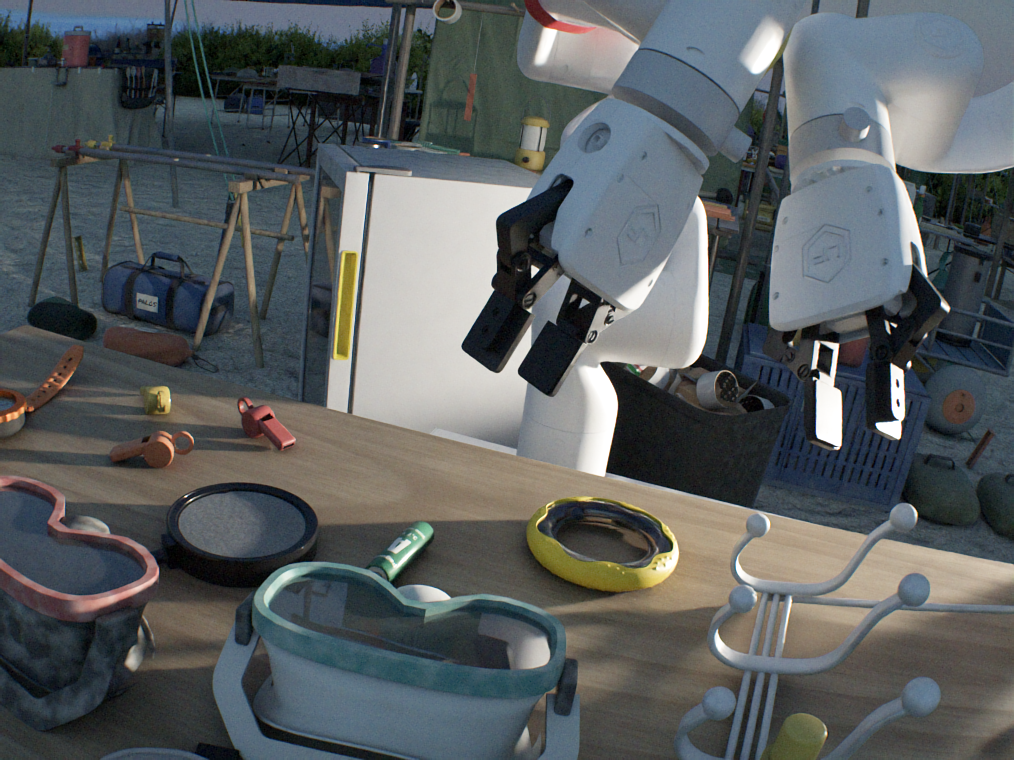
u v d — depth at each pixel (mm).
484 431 1685
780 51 522
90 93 6551
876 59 525
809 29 550
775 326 526
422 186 1463
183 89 17408
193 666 403
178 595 457
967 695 460
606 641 488
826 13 549
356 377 1551
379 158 1667
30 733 323
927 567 621
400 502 611
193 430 662
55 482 541
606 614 515
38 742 320
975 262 3365
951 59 503
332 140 10685
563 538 598
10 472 538
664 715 429
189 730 359
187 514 512
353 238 1455
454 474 668
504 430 1700
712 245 2275
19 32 18760
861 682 471
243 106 14128
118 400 688
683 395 1790
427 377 1600
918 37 512
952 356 3288
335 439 692
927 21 512
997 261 7159
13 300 3060
